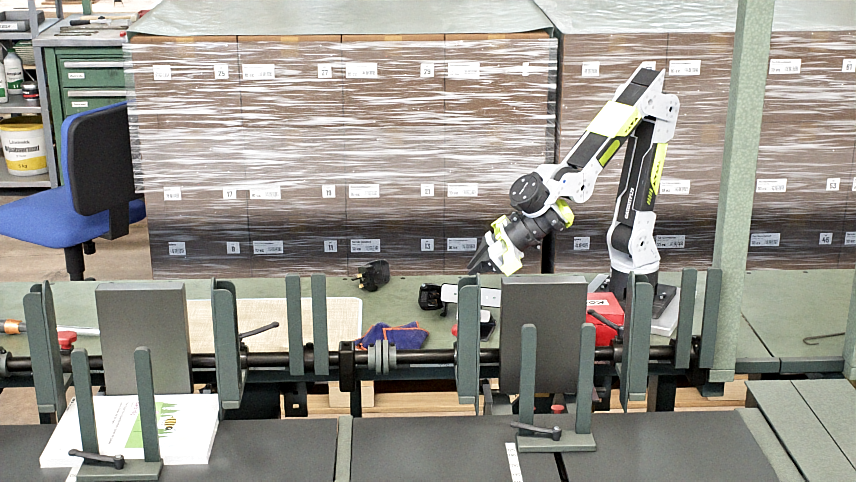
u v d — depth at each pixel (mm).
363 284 2303
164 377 1858
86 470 1654
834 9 3610
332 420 1816
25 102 5541
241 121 3285
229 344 1762
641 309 1767
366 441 1754
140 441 1728
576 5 3703
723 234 1862
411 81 3259
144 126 3275
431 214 3408
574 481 1648
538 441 1728
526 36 3225
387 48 3222
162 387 1865
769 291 2307
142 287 1810
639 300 1761
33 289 1756
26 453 1724
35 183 5591
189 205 3369
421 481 1648
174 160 3318
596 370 1979
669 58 3260
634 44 3240
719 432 1778
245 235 3410
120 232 3924
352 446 1740
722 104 3317
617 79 3268
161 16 3453
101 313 1813
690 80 3286
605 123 2038
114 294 1802
